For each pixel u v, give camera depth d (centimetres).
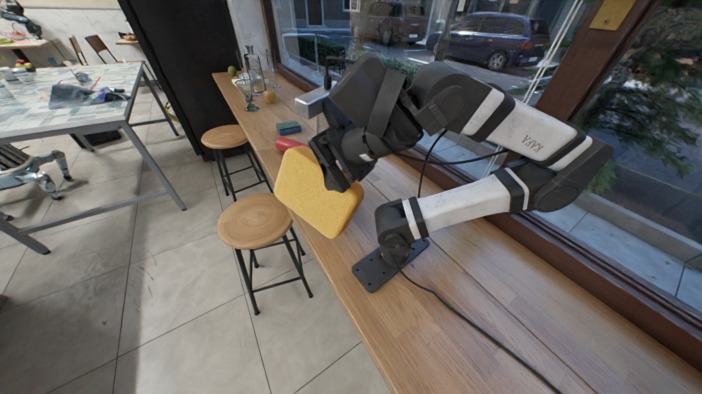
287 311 116.1
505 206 36.0
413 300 42.7
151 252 138.4
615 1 30.7
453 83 22.3
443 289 44.7
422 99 24.2
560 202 33.3
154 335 104.6
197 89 176.8
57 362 94.8
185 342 103.2
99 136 229.3
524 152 29.5
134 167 205.0
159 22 145.1
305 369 97.9
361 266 46.7
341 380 95.6
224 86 140.5
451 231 56.7
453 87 21.9
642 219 165.6
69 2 295.6
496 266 49.4
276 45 167.8
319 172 42.5
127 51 350.6
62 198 170.1
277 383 93.8
